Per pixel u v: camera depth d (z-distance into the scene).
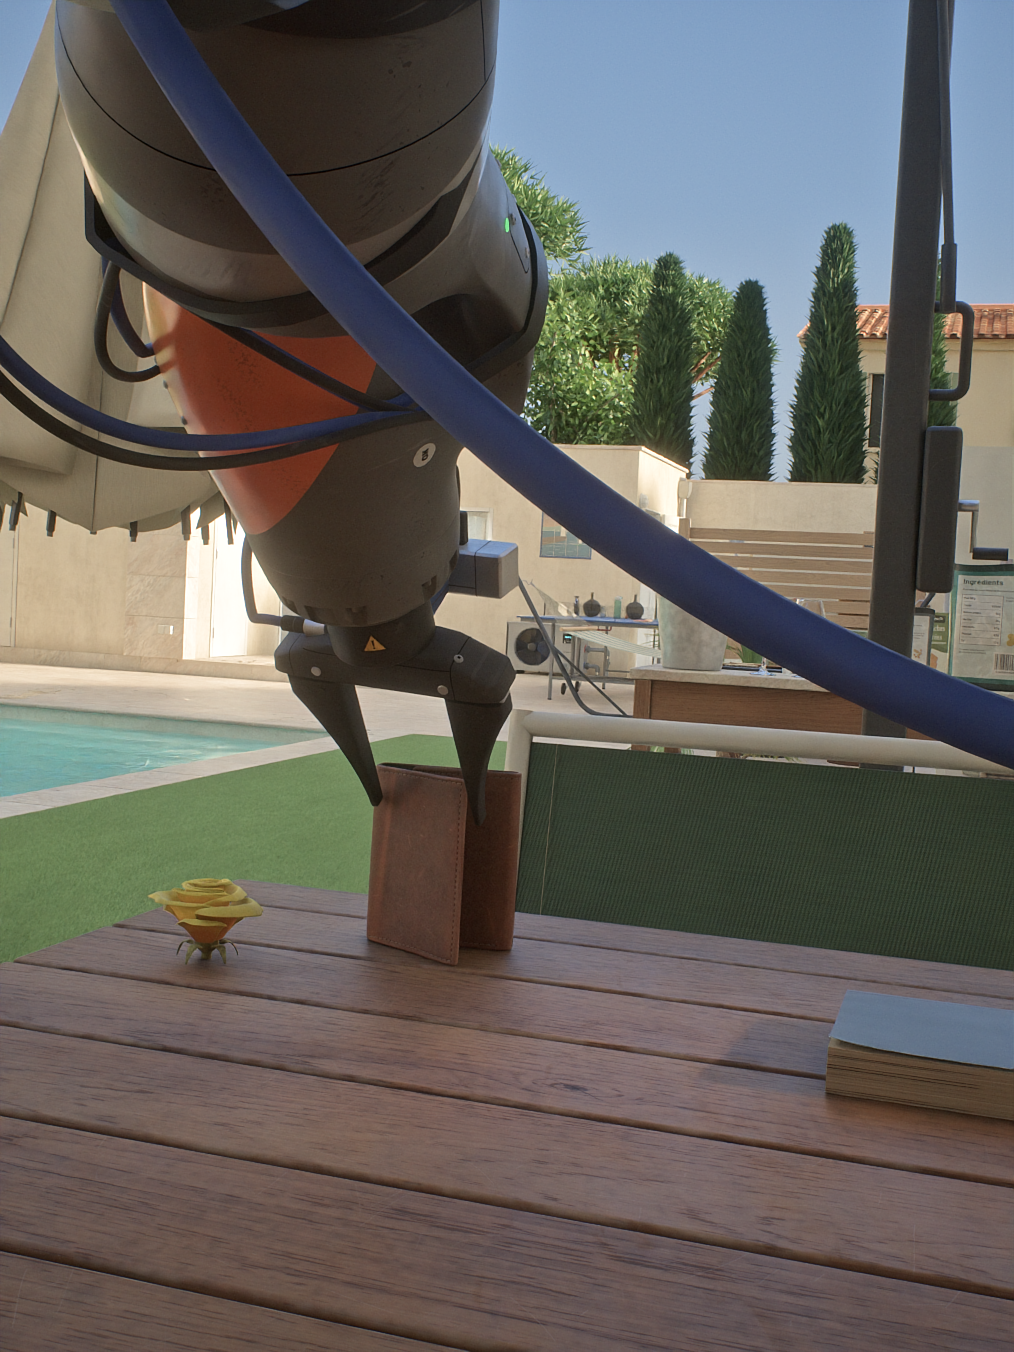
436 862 0.836
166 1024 0.693
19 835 5.357
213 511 3.442
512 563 0.803
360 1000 0.750
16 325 2.913
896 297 2.715
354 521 0.663
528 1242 0.480
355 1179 0.530
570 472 0.143
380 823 0.870
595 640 10.984
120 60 0.410
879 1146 0.583
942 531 2.687
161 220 0.447
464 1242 0.478
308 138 0.414
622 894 1.208
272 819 5.999
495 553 0.790
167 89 0.166
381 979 0.793
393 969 0.815
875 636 2.746
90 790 6.539
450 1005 0.750
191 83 0.164
